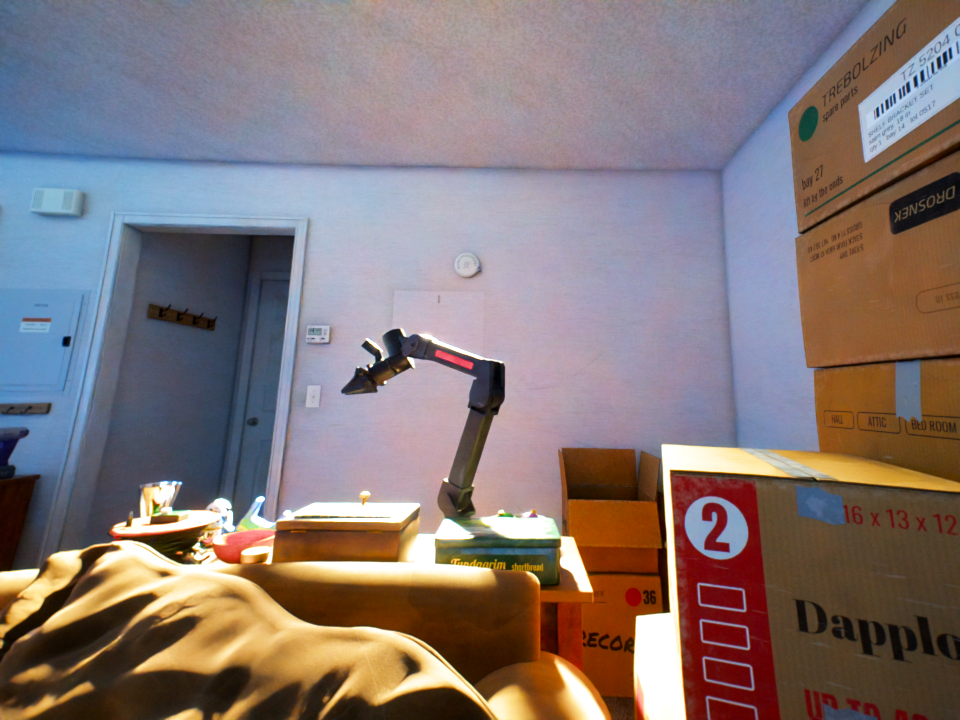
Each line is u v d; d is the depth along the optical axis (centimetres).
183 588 66.3
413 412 263.4
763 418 233.4
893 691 57.4
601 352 269.3
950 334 78.6
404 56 197.2
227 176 287.3
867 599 59.1
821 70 195.1
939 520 58.9
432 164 285.6
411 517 108.3
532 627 80.4
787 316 213.4
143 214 280.7
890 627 58.3
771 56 195.8
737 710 60.3
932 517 59.1
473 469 123.3
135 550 75.2
